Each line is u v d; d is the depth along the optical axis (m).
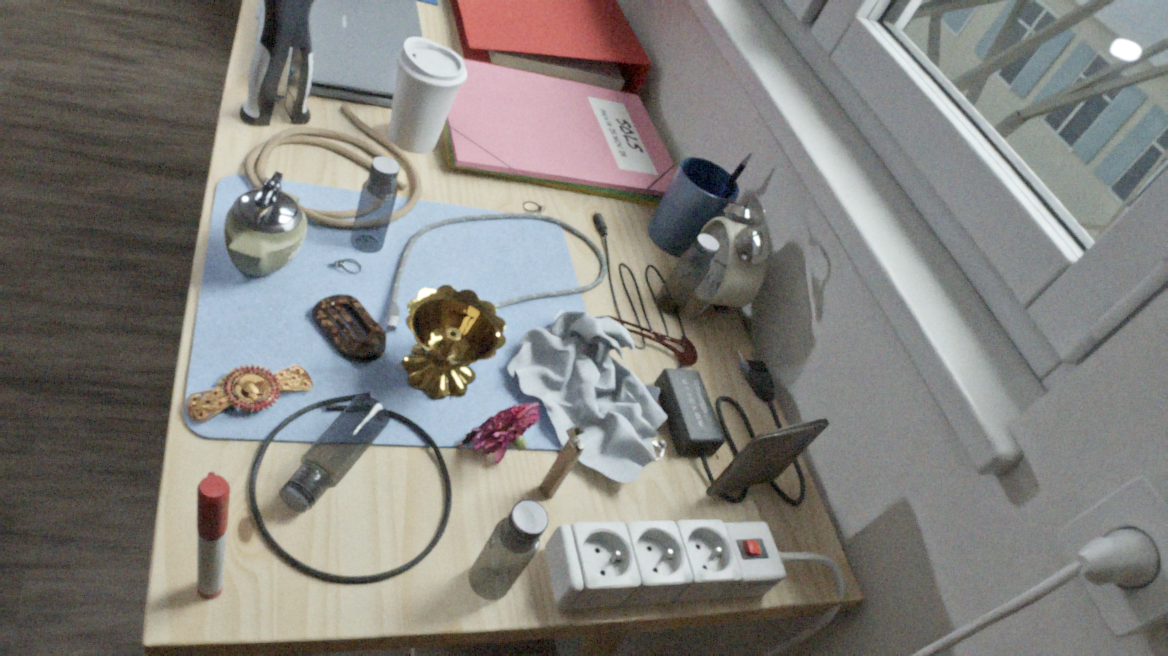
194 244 1.659
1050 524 0.561
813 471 0.810
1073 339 0.620
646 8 1.262
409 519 0.597
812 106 0.908
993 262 0.700
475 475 0.646
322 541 0.559
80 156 1.705
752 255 0.816
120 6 2.148
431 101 0.859
